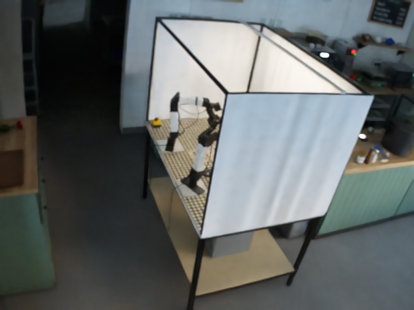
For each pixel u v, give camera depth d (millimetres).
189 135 3322
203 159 2619
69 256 3077
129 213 3659
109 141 4581
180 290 3064
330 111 2174
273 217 2574
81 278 2931
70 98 5288
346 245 3906
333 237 3970
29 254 2489
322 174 2497
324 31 5095
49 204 3510
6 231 2284
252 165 2177
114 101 5442
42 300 2669
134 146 4598
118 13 7661
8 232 2296
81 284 2885
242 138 2027
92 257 3130
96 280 2953
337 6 4913
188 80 3322
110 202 3725
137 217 3638
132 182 4044
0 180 2187
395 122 3704
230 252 3165
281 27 4775
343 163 2538
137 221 3595
